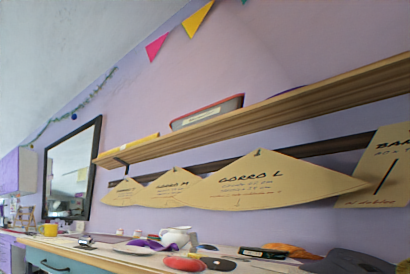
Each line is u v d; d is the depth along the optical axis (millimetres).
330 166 467
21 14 707
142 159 837
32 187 1705
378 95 390
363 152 430
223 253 474
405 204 386
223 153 630
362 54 416
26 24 743
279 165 499
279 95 412
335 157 460
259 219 581
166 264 313
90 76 1005
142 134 852
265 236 575
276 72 517
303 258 419
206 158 670
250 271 305
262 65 536
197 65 657
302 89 387
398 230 409
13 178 1643
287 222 536
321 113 458
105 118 1008
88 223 1228
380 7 394
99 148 1069
